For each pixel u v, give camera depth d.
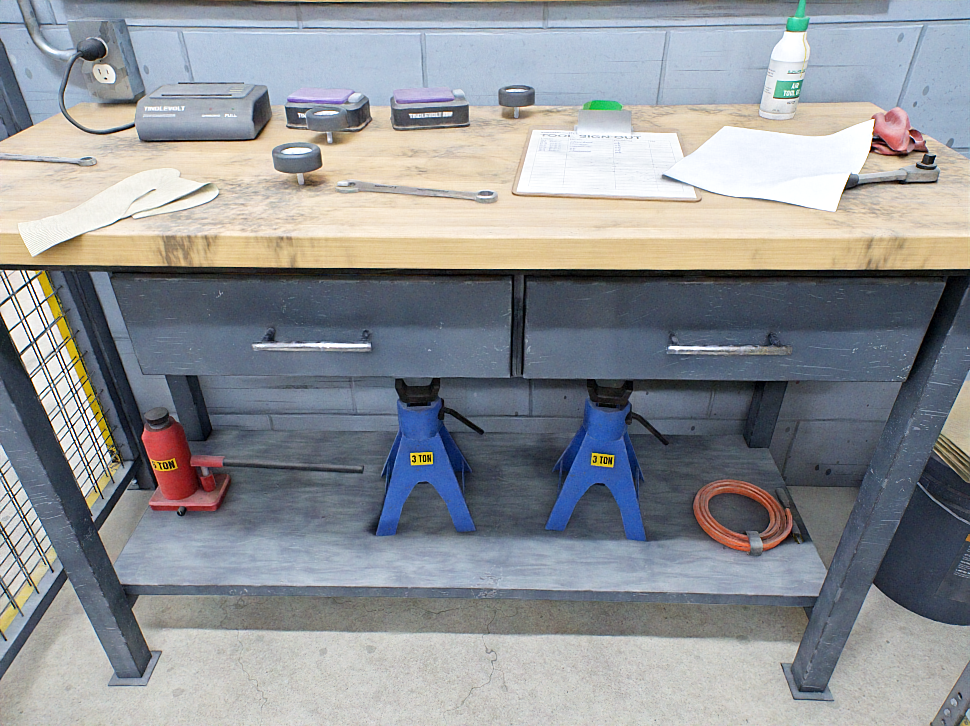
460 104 1.102
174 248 0.788
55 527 1.099
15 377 0.970
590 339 0.882
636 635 1.386
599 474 1.297
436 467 1.301
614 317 0.863
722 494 1.424
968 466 1.195
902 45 1.179
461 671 1.325
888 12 1.152
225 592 1.260
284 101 1.252
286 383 1.596
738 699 1.279
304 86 1.237
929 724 1.246
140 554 1.309
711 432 1.641
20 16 1.192
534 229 0.784
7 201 0.859
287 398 1.620
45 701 1.292
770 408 1.481
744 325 0.864
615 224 0.794
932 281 0.828
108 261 0.800
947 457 1.237
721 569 1.268
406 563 1.283
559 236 0.769
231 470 1.494
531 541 1.323
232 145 1.047
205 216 0.821
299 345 0.850
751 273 0.835
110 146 1.041
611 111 1.090
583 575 1.258
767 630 1.396
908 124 0.996
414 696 1.286
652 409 1.609
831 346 0.878
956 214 0.804
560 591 1.235
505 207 0.840
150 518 1.383
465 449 1.542
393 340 0.890
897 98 1.224
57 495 1.062
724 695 1.285
